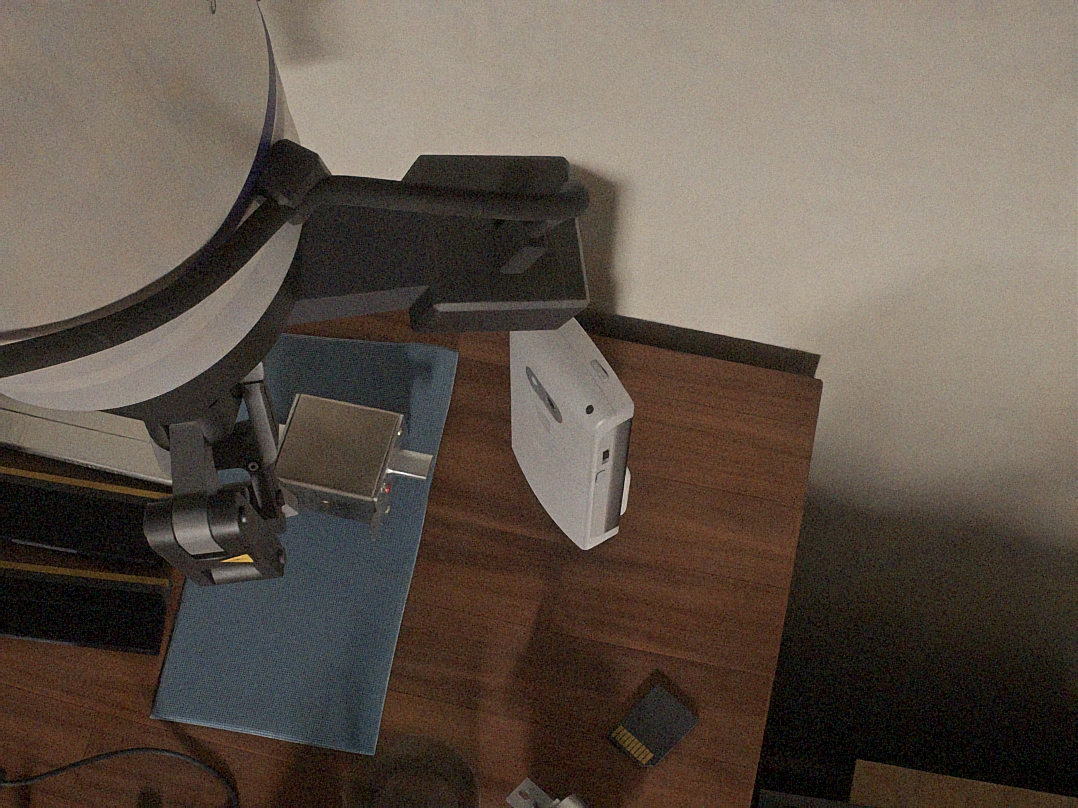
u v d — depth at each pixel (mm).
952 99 538
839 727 1177
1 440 676
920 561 881
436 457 676
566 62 573
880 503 828
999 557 853
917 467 783
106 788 600
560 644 633
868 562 898
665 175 620
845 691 1102
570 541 657
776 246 645
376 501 634
